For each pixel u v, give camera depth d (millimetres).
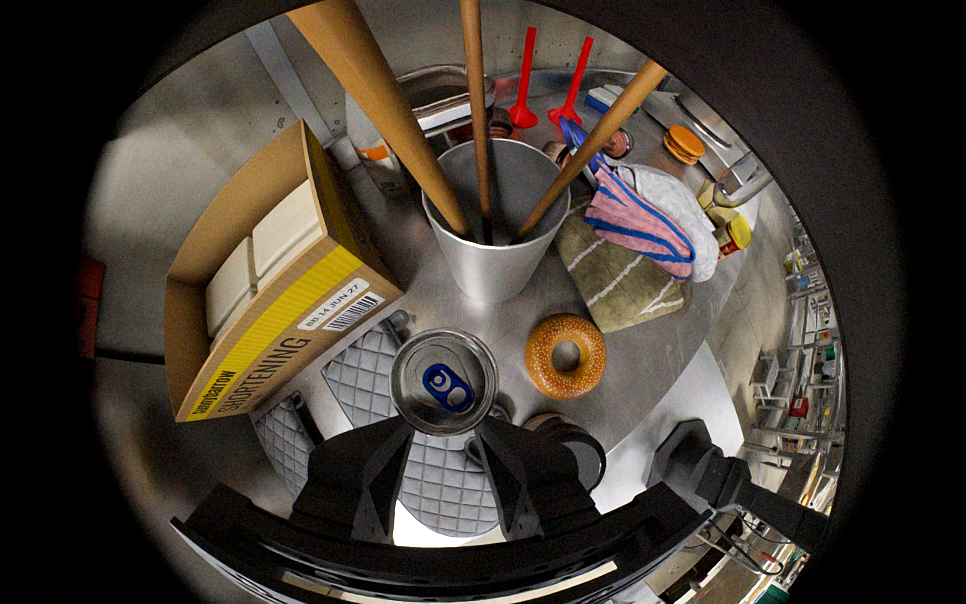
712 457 231
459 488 191
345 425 223
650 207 235
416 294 267
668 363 258
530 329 263
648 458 312
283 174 197
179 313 118
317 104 185
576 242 254
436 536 191
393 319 259
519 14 184
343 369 215
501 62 284
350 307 204
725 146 319
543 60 308
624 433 235
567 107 334
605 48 300
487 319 264
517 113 334
